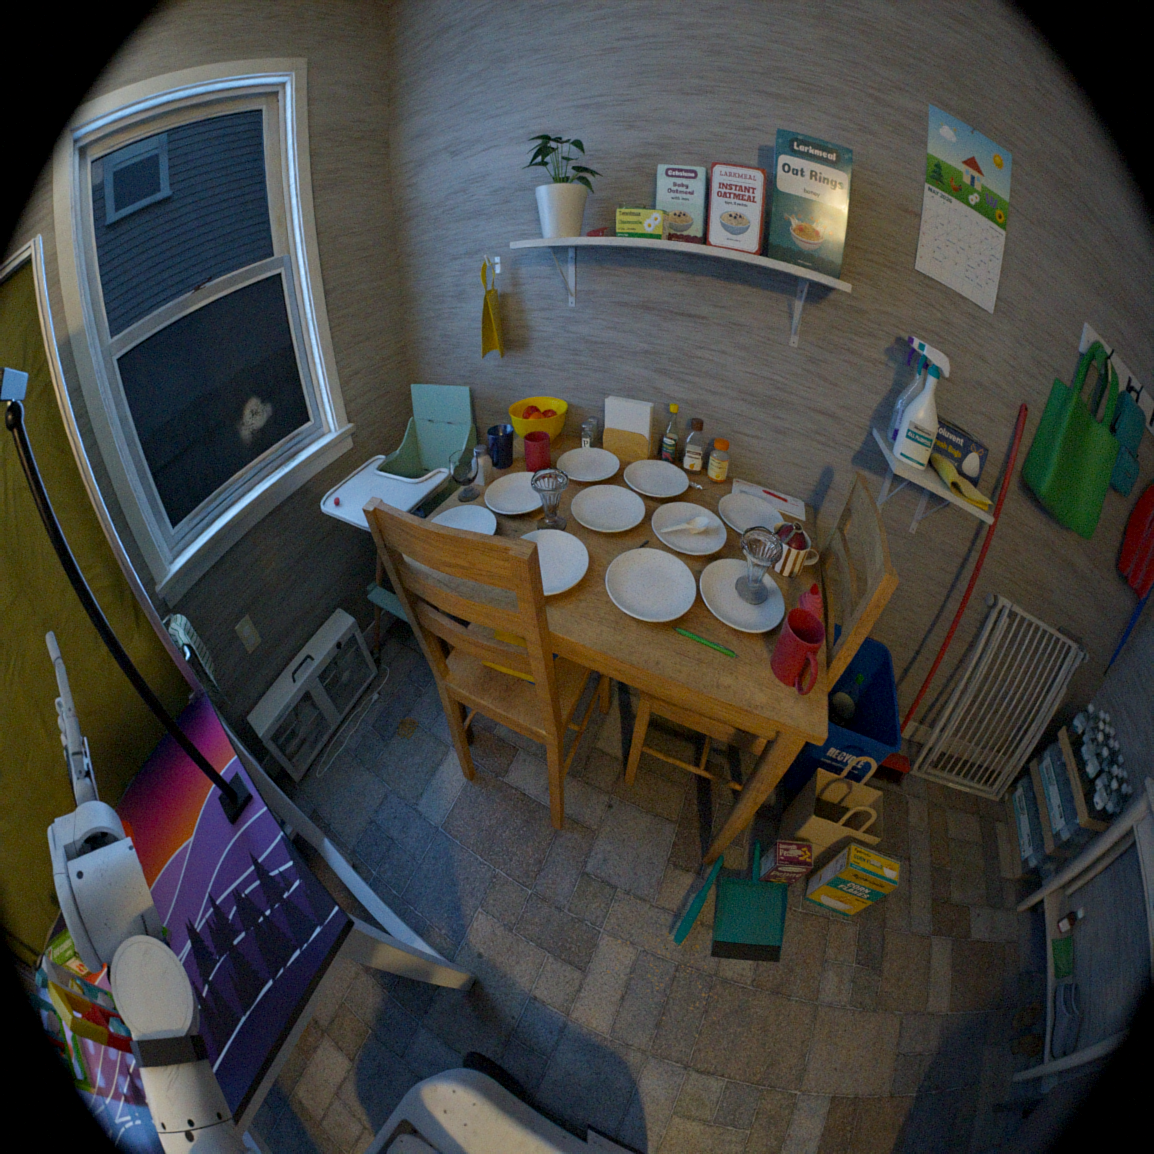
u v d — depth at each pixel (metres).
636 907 1.041
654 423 1.230
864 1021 0.681
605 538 0.951
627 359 1.150
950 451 0.710
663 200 0.773
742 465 1.168
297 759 1.253
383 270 1.195
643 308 1.038
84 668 0.274
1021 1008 0.410
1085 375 0.357
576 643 0.739
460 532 0.615
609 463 1.191
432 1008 0.800
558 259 1.047
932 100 0.310
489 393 1.434
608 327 1.116
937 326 0.648
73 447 0.198
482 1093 0.467
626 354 1.142
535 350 1.259
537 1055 0.743
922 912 0.856
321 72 0.533
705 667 0.696
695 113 0.650
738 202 0.655
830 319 0.812
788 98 0.523
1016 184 0.277
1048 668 0.774
